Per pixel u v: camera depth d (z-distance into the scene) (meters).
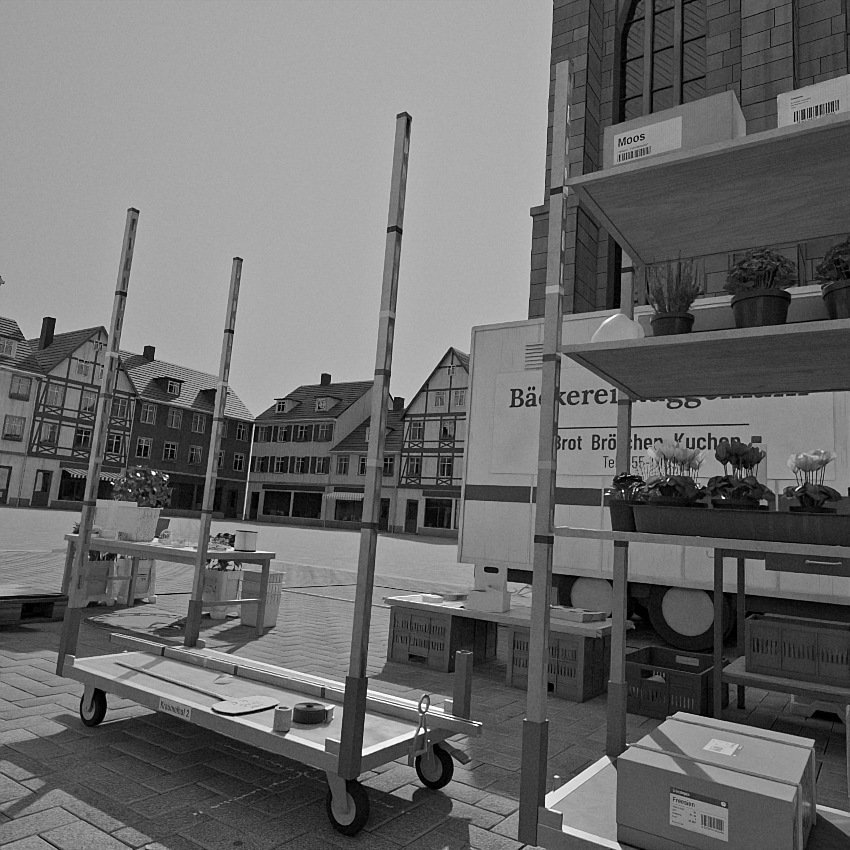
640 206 1.629
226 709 1.908
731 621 4.761
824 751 2.684
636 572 5.116
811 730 2.969
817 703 3.190
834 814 1.491
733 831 1.175
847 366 1.436
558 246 1.532
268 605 4.587
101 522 4.783
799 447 4.638
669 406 5.180
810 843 1.332
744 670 2.908
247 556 4.184
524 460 5.790
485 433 6.065
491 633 4.035
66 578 4.685
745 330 1.281
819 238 1.719
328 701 2.103
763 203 1.572
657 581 5.009
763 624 2.876
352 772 1.604
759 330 1.267
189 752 2.145
